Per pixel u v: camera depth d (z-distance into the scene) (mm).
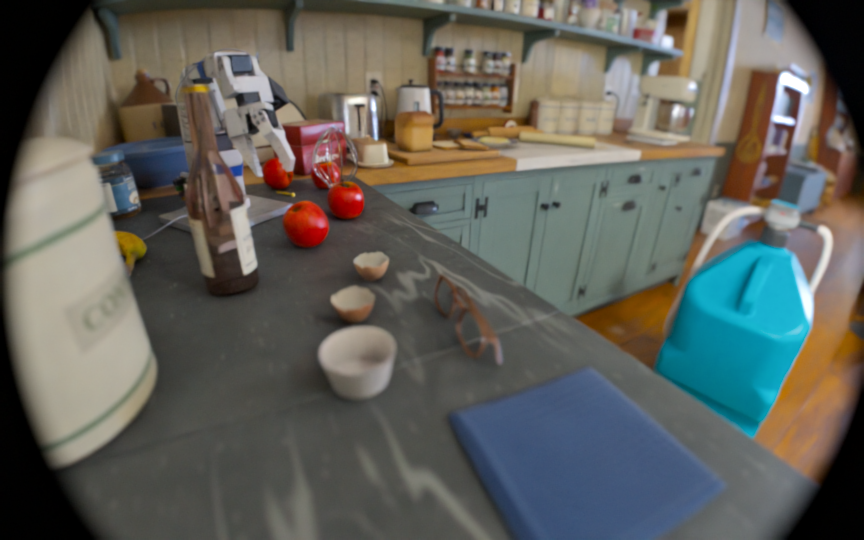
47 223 186
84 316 218
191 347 348
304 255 541
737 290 1219
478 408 290
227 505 214
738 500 218
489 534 208
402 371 331
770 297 1158
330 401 297
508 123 1809
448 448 262
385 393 307
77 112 767
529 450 255
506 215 1420
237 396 296
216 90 606
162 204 752
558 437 265
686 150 1797
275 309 413
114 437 248
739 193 3400
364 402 298
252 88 506
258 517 209
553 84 2008
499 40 1750
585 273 1822
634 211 1836
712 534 200
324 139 1010
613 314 2107
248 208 686
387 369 305
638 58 2254
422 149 1220
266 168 819
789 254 1263
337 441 264
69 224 203
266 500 220
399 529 209
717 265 1307
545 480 234
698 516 212
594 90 2176
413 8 1298
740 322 1156
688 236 2237
